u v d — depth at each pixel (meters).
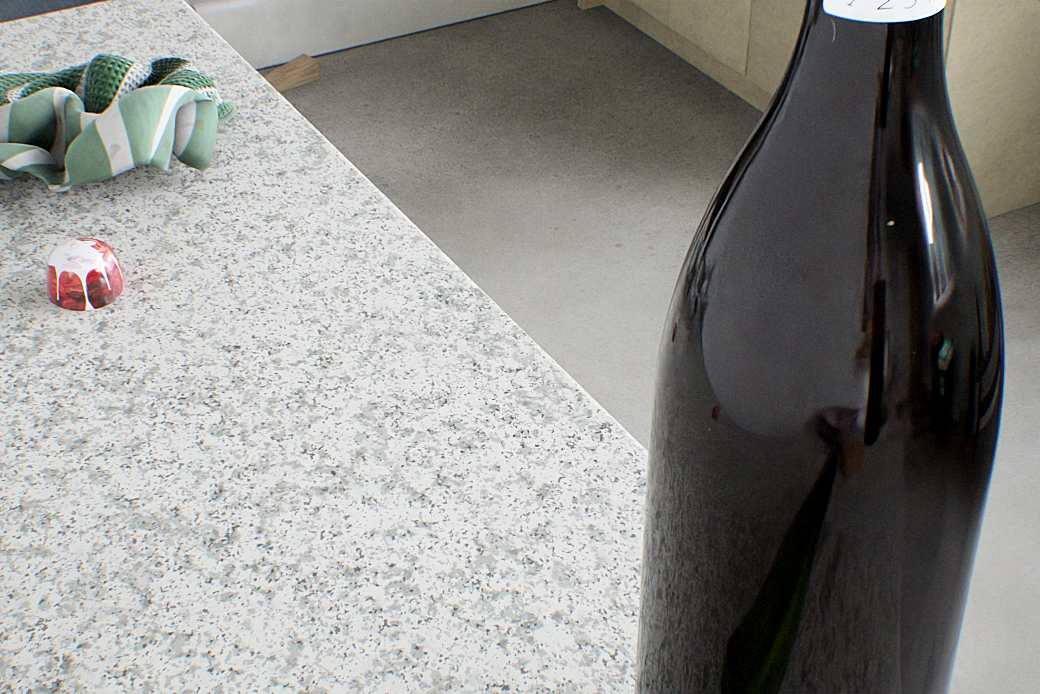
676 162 2.608
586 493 0.603
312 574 0.571
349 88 2.805
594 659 0.539
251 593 0.564
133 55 0.879
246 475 0.612
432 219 2.478
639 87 2.805
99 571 0.572
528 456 0.620
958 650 1.790
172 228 0.745
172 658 0.540
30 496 0.603
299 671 0.536
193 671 0.536
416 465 0.616
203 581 0.568
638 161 2.610
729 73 2.781
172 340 0.678
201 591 0.564
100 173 0.728
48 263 0.694
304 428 0.633
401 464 0.616
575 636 0.547
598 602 0.560
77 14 0.918
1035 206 2.502
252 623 0.552
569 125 2.702
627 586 0.566
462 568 0.573
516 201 2.517
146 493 0.604
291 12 2.840
